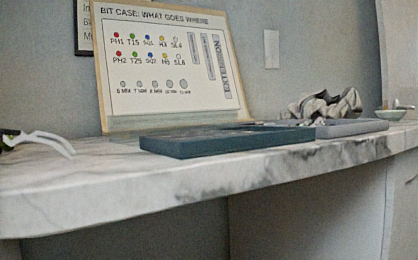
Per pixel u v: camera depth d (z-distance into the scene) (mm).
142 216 893
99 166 325
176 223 949
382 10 1207
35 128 748
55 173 296
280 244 824
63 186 242
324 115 796
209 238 1010
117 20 801
